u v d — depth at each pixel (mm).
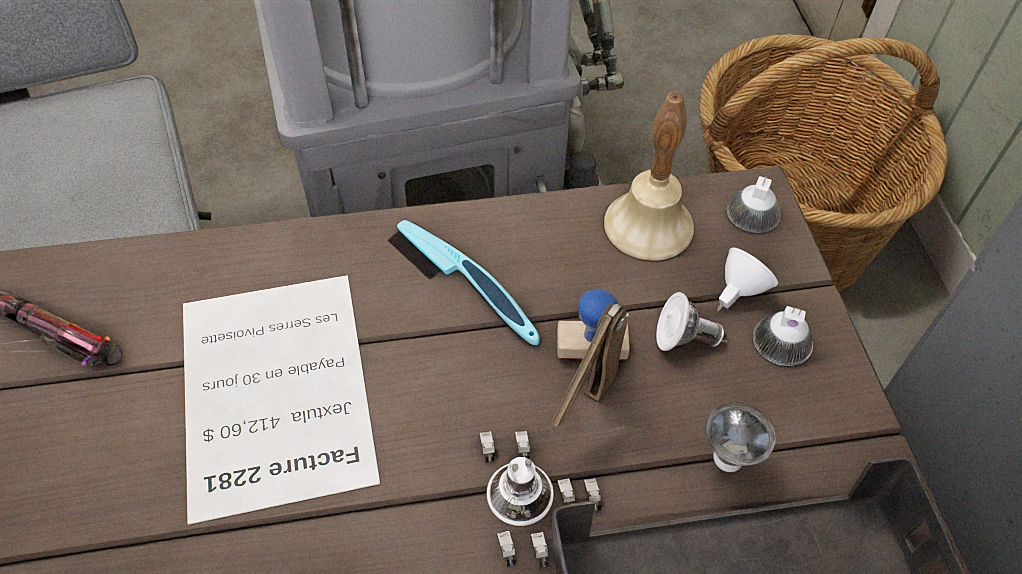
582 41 2149
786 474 696
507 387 737
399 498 680
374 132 1297
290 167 1896
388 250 819
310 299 784
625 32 2171
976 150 1607
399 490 684
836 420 725
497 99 1313
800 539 662
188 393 728
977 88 1585
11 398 725
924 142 1630
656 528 660
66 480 685
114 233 1183
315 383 735
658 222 799
